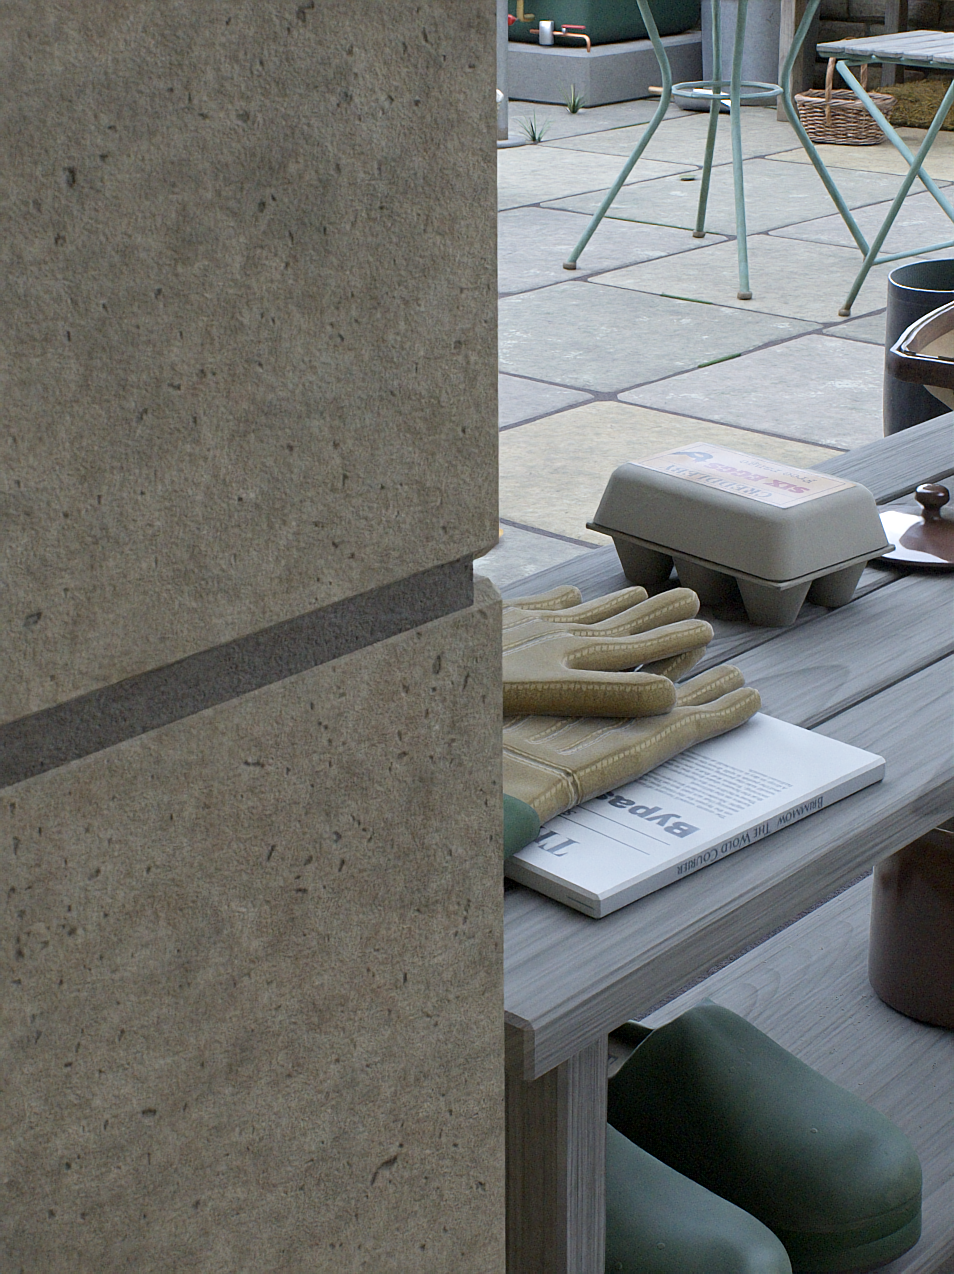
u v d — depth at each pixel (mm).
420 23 497
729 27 6466
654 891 937
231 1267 551
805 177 5329
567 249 4523
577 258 4329
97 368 452
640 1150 1183
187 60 450
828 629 1226
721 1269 1107
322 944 548
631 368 3598
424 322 522
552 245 4565
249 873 522
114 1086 505
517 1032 842
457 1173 614
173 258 460
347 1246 585
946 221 4778
